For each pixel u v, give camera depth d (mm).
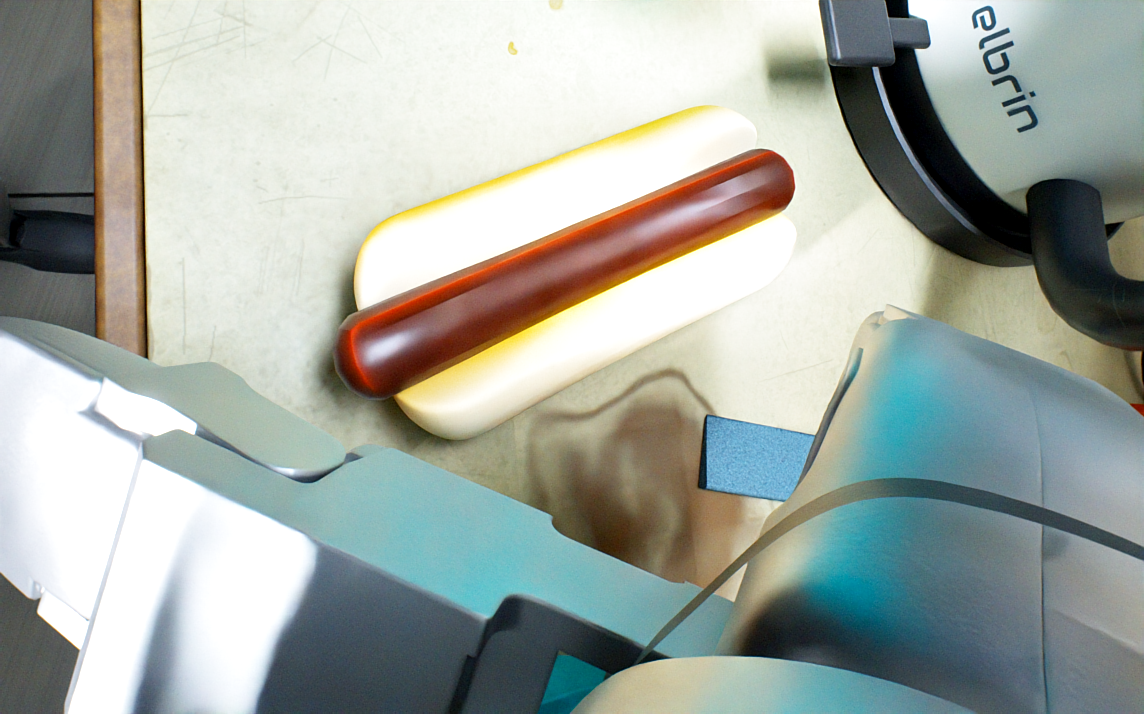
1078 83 251
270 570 64
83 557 75
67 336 89
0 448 82
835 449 72
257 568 64
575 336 211
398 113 242
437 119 247
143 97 213
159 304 206
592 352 212
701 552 259
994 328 334
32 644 886
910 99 300
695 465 264
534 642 65
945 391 76
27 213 913
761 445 273
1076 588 54
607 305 222
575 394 251
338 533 65
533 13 267
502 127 255
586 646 65
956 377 80
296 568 64
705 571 259
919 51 293
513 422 241
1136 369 369
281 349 217
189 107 217
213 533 65
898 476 64
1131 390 365
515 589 66
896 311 165
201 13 223
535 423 244
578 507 244
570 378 212
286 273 221
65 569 77
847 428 74
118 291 203
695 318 234
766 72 305
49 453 78
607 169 222
